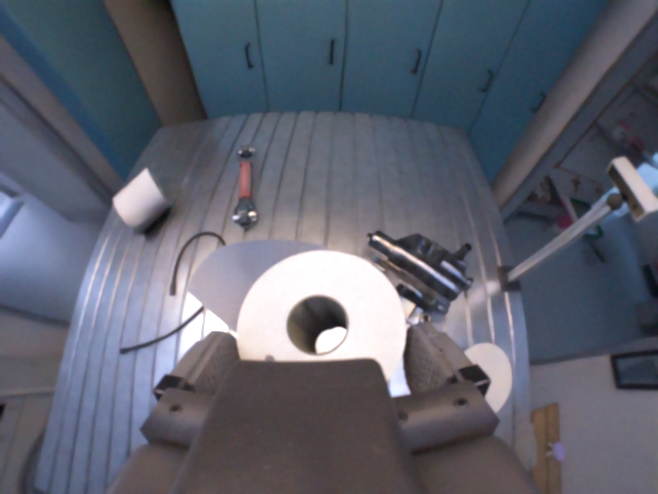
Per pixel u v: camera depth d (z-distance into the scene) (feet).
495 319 1.421
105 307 1.265
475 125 3.071
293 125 2.176
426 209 1.794
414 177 1.932
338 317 0.508
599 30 1.460
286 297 0.421
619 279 4.967
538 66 1.912
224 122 2.214
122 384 1.042
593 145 3.986
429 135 2.232
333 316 0.516
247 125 2.177
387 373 0.336
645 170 7.209
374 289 0.411
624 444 1.200
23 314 1.961
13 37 1.053
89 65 1.352
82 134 2.951
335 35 2.074
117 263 1.437
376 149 2.065
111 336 1.177
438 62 2.271
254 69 2.432
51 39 0.910
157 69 2.440
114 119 1.977
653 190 4.801
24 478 0.871
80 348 1.081
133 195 1.304
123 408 0.967
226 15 1.696
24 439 1.014
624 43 1.241
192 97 3.687
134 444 0.870
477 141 3.347
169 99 3.002
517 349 1.319
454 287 1.311
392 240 1.456
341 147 2.044
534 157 3.452
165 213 1.668
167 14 2.128
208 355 0.282
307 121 2.212
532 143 3.441
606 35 1.402
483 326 1.400
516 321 1.413
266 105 2.981
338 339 1.348
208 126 2.189
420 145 2.138
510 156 4.220
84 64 1.295
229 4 1.584
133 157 2.547
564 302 4.567
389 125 2.313
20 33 1.056
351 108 3.070
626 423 1.262
